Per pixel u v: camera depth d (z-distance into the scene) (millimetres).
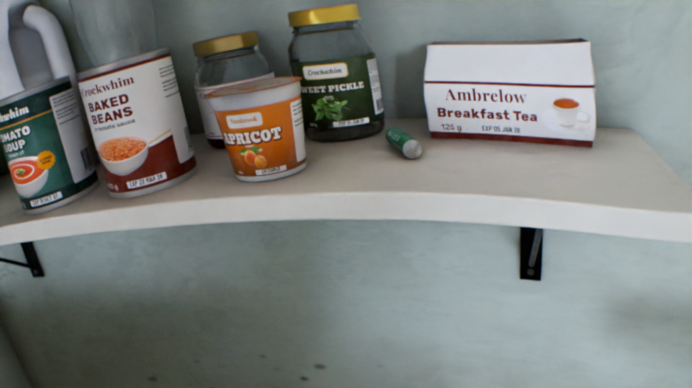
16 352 929
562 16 370
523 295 558
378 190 327
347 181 348
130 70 347
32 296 822
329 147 423
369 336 664
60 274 771
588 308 534
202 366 791
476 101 373
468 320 603
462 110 382
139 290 740
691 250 445
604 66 381
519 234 517
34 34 479
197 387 821
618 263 488
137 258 706
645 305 502
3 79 468
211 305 716
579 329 554
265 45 477
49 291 801
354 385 719
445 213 317
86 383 910
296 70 406
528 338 587
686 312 485
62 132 410
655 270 474
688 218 254
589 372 581
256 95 330
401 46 436
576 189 296
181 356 792
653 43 360
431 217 322
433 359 652
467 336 616
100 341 831
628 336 533
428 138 412
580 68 327
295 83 340
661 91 377
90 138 522
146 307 755
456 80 368
